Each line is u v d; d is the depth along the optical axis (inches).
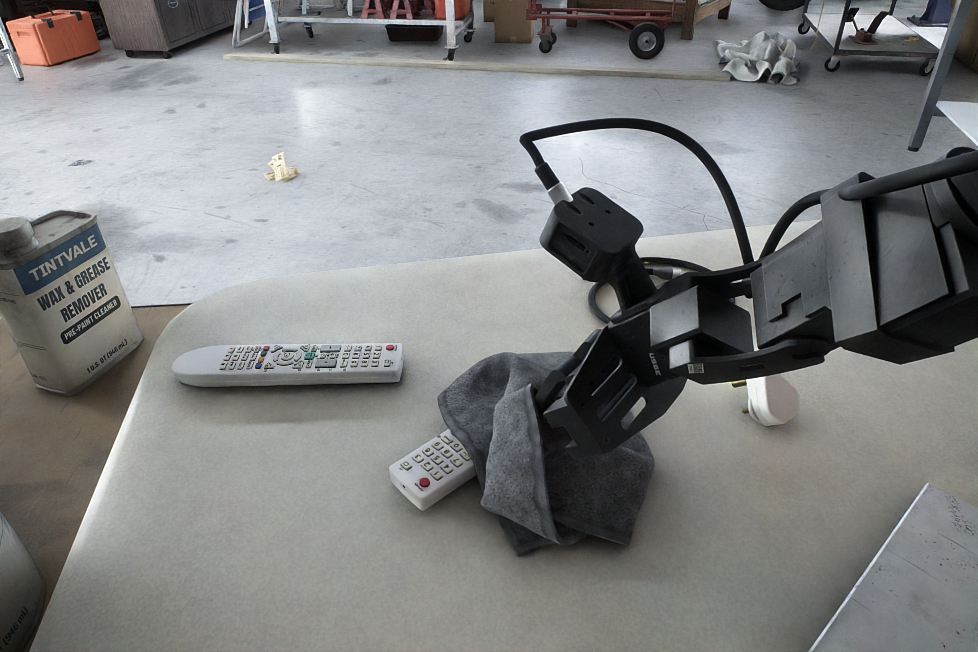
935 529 17.69
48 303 26.28
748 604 16.73
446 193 115.35
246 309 28.62
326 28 231.08
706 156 15.45
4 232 24.75
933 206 10.10
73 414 27.25
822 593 16.93
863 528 18.54
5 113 157.64
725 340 14.09
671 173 121.03
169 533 18.96
